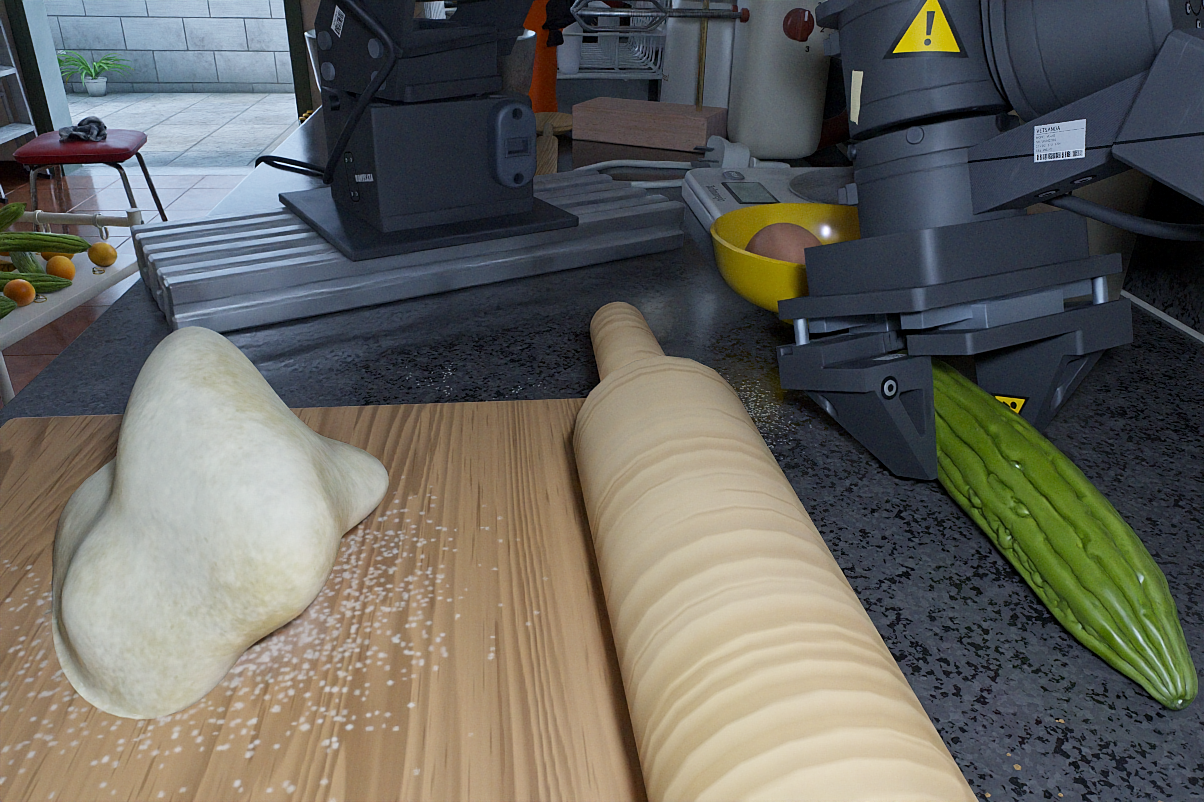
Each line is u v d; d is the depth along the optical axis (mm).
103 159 2815
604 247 574
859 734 143
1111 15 261
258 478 211
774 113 827
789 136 838
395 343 461
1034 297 312
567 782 199
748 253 453
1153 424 397
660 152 884
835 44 338
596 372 434
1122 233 482
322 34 502
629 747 208
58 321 2769
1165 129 221
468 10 528
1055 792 223
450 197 521
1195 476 358
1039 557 273
